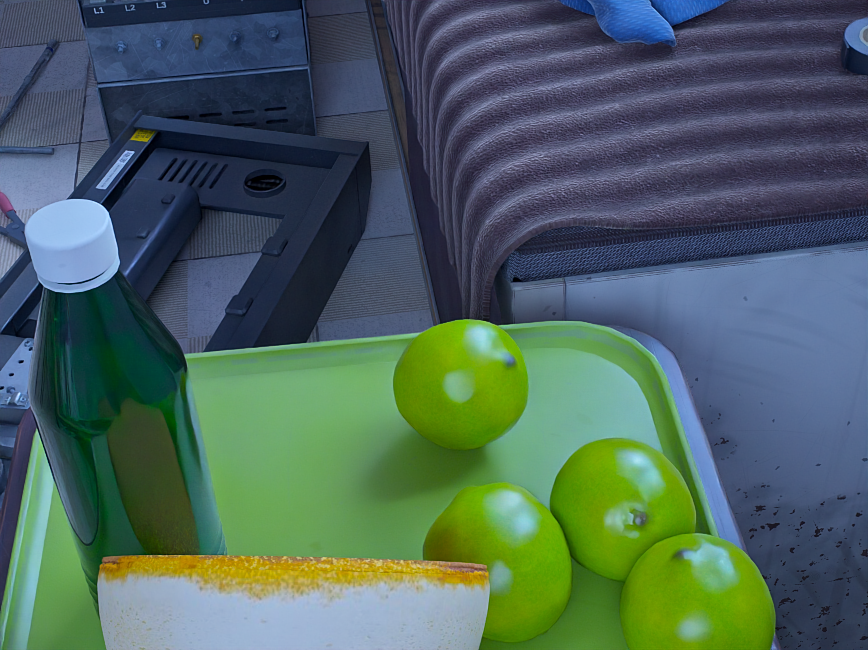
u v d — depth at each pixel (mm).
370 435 733
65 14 2239
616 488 607
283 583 475
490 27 982
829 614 1090
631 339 768
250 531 685
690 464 694
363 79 2041
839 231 829
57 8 2256
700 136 861
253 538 681
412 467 714
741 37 954
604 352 774
